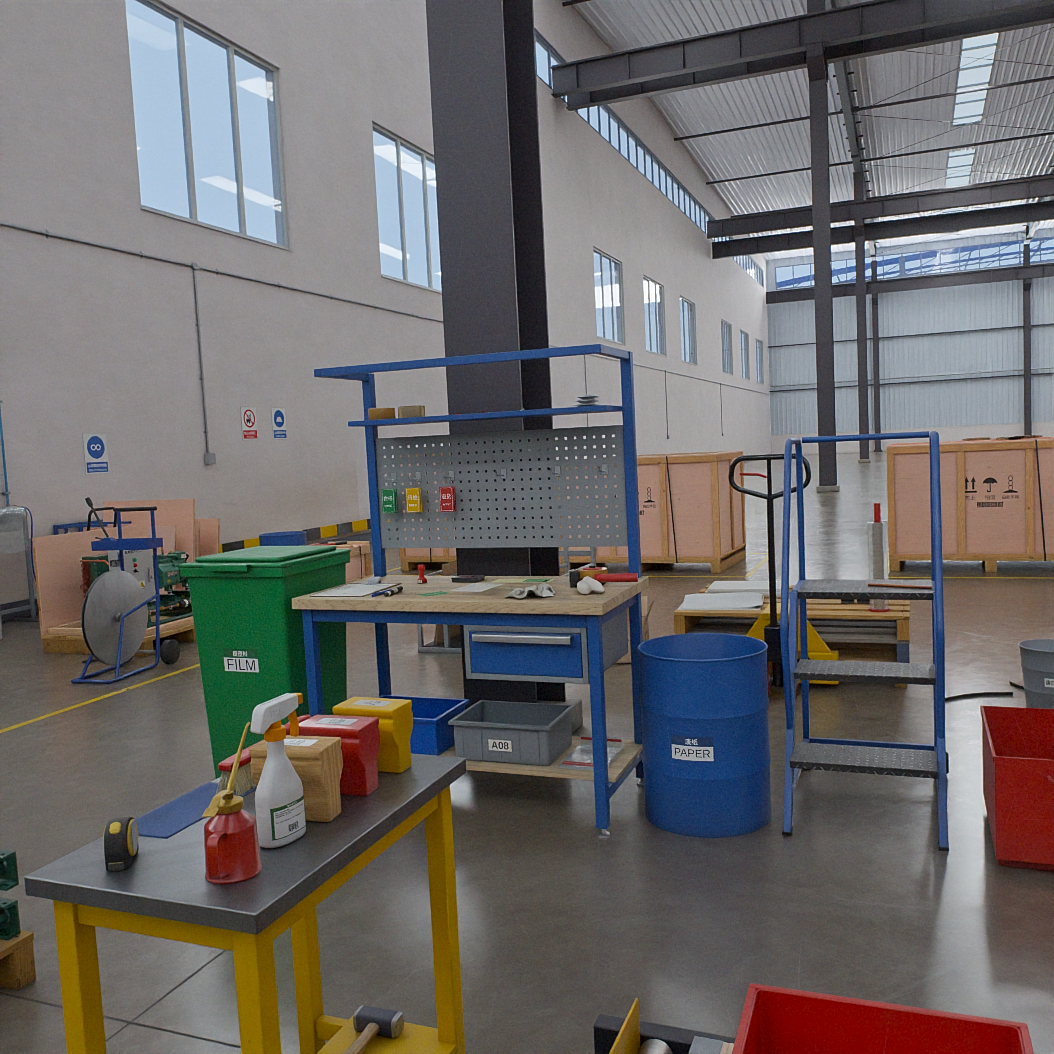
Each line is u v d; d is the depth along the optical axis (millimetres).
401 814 1657
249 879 1397
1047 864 2855
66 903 1452
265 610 3696
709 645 3587
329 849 1489
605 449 3686
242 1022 1348
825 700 4775
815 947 2496
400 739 1823
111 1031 2279
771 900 2759
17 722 5119
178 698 5468
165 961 2588
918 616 6761
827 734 4240
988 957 2408
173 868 1447
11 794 3984
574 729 4436
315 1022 2025
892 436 3588
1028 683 4421
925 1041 1459
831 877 2883
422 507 3954
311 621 3602
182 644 7083
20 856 3339
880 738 4149
